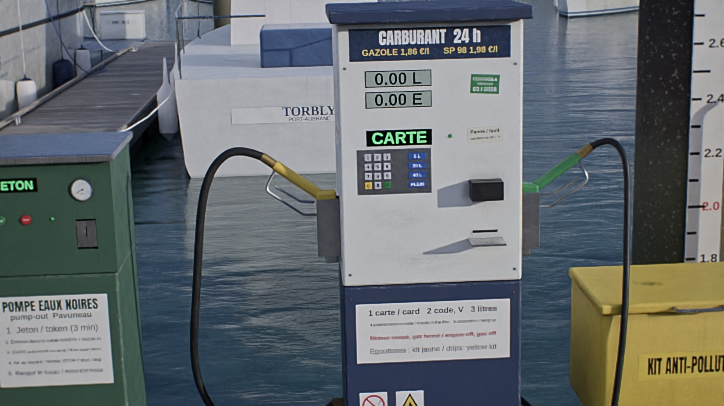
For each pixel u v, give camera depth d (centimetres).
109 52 2133.0
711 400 373.8
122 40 2343.8
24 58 1488.7
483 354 375.3
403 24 350.6
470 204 364.1
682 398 373.1
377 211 362.9
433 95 355.8
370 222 363.5
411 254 366.6
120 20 2360.8
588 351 384.5
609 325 366.2
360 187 360.8
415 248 366.2
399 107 355.9
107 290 363.5
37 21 1546.5
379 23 350.3
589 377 384.3
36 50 1556.0
